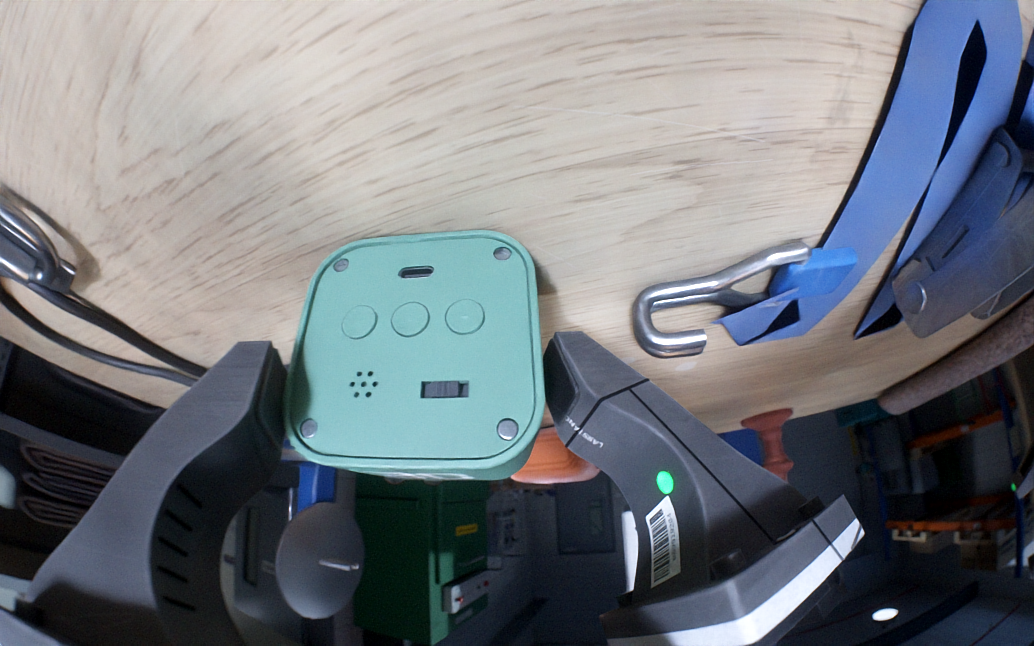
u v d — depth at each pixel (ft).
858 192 0.211
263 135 0.186
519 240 0.309
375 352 0.249
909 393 1.007
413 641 5.328
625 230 0.297
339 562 1.300
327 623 5.479
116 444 2.936
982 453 6.046
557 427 0.286
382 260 0.286
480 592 7.081
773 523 0.173
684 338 0.334
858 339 0.556
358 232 0.288
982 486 5.668
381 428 0.225
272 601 5.924
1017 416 4.178
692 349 0.350
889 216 0.228
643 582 0.206
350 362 0.246
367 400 0.233
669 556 0.190
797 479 15.421
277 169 0.215
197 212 0.235
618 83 0.174
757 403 1.046
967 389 7.402
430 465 0.210
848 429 15.003
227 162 0.199
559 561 18.528
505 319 0.258
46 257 0.181
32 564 1.022
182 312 0.384
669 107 0.186
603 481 19.673
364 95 0.175
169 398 0.841
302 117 0.181
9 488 1.201
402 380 0.239
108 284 0.299
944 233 0.209
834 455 14.950
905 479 8.589
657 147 0.216
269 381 0.208
